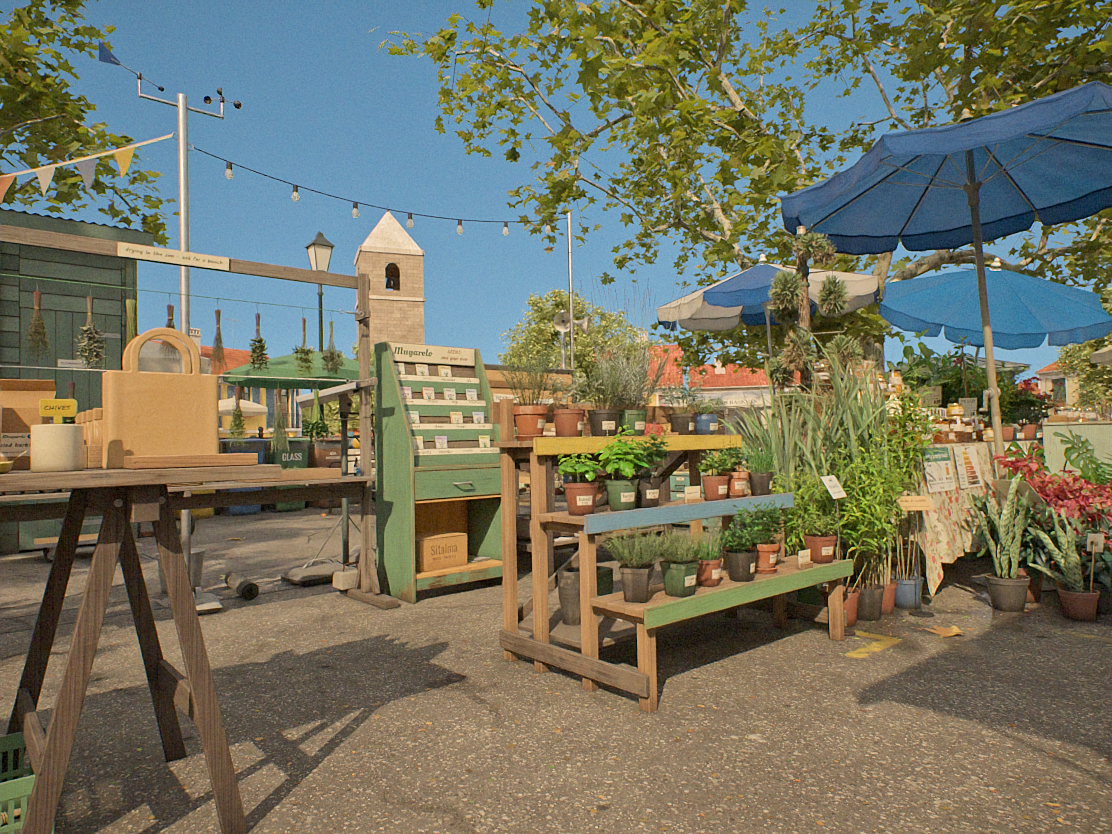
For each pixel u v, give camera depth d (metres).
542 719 2.072
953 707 2.111
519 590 3.887
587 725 2.021
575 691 2.297
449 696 2.279
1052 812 1.529
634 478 2.593
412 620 3.277
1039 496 3.426
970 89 7.734
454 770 1.764
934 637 2.836
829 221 4.593
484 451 3.985
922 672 2.423
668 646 2.774
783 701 2.176
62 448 1.329
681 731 1.967
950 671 2.429
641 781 1.686
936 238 4.793
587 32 6.610
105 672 2.633
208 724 1.466
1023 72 8.982
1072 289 5.962
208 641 3.013
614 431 2.768
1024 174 4.221
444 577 3.750
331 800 1.633
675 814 1.536
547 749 1.870
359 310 3.767
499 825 1.508
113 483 1.300
